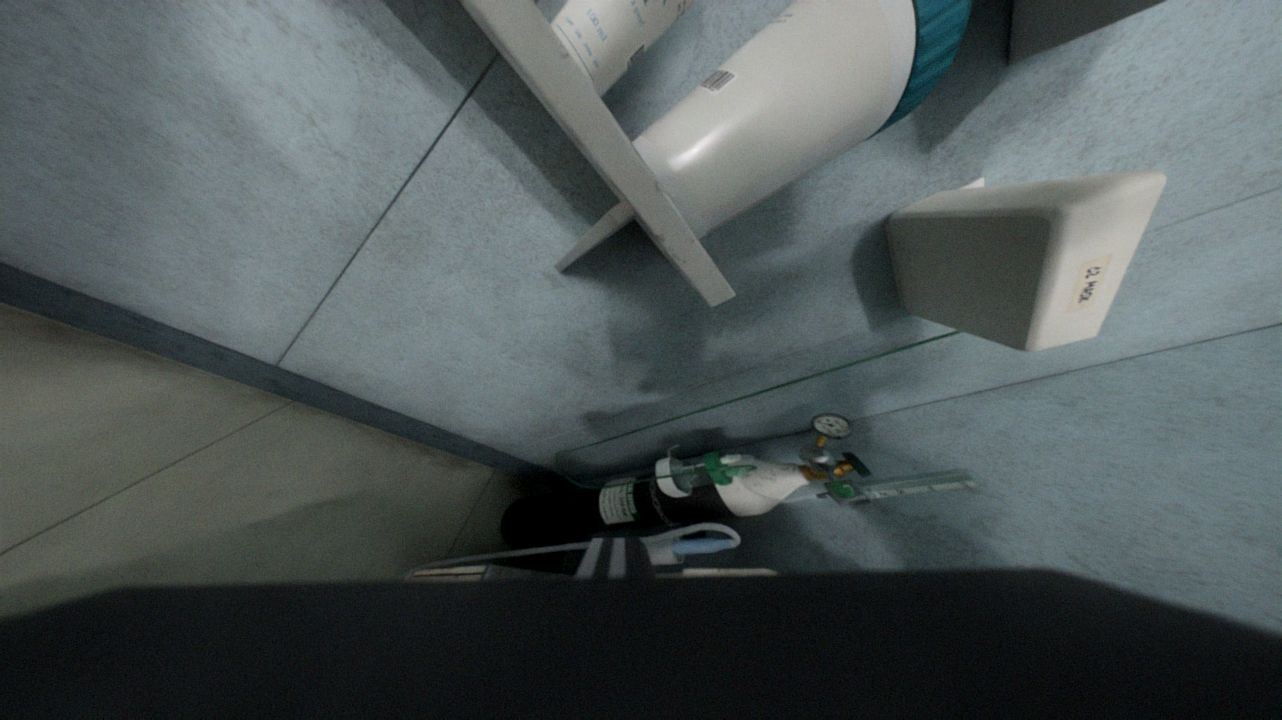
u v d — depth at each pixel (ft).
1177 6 0.624
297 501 1.718
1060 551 1.094
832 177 0.889
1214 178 0.855
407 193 0.970
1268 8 0.622
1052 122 0.774
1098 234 0.584
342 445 2.048
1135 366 1.385
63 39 0.724
